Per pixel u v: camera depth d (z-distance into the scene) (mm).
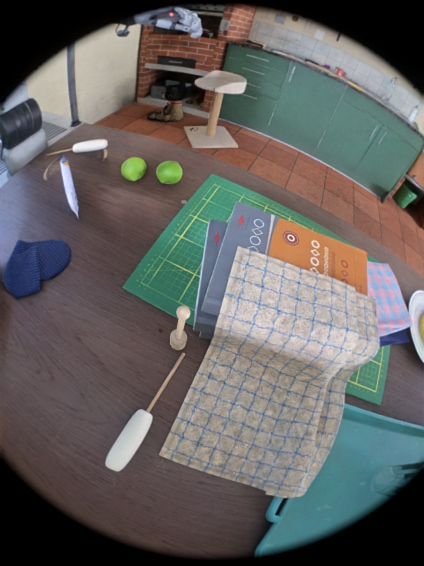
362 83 1512
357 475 246
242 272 276
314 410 274
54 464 199
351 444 273
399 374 346
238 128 2101
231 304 255
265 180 515
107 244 369
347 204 1819
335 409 278
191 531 189
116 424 251
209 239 328
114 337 305
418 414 308
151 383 286
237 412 283
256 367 315
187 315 224
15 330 272
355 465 255
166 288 349
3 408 212
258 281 274
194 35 280
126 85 1864
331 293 276
